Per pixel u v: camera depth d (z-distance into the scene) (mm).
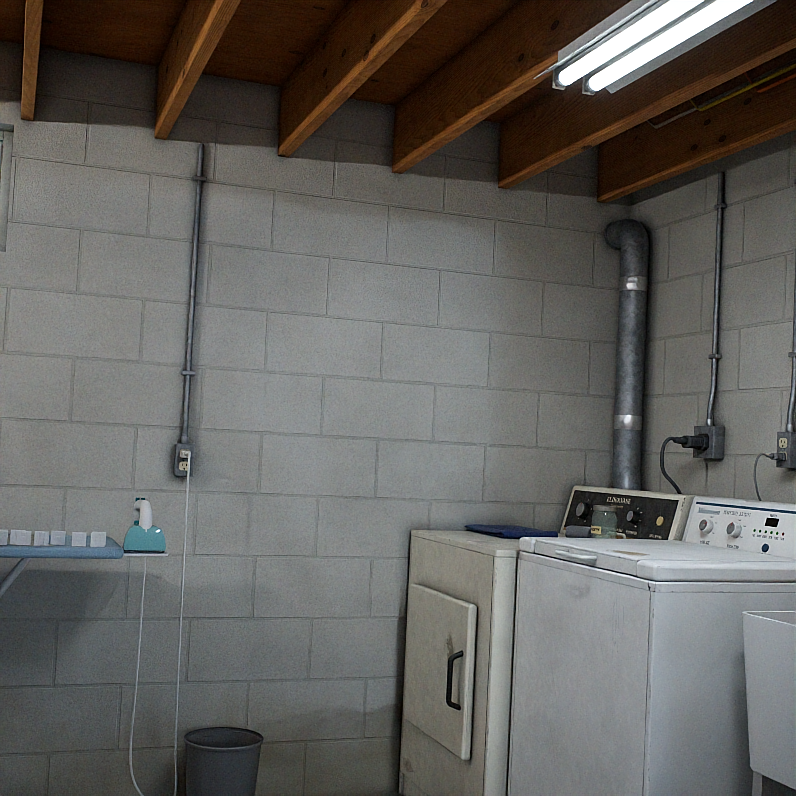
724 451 3417
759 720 2313
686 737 2416
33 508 3286
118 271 3392
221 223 3508
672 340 3726
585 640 2665
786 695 2233
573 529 3443
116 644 3358
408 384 3714
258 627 3512
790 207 3196
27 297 3297
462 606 3156
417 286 3735
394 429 3692
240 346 3518
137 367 3403
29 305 3298
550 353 3905
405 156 3589
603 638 2587
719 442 3412
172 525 3427
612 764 2515
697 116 3419
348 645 3614
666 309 3772
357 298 3659
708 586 2448
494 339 3830
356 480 3640
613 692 2531
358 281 3662
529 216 3891
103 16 3065
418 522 3712
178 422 3442
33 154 3315
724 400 3434
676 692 2411
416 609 3499
